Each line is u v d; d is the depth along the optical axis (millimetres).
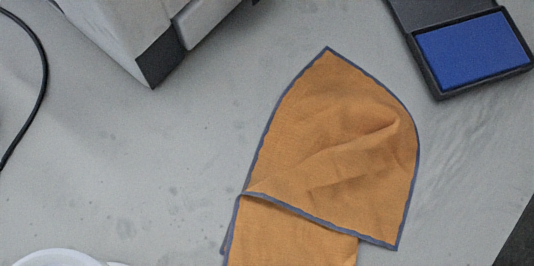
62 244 403
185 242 402
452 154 425
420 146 428
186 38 428
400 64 457
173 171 425
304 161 417
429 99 444
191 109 445
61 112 448
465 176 417
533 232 1134
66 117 446
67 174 426
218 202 414
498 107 440
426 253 395
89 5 336
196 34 437
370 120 420
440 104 442
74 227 408
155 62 416
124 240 404
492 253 393
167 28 398
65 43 475
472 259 392
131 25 354
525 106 439
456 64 440
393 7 470
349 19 476
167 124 441
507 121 434
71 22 463
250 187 417
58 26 482
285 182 407
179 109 446
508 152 424
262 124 439
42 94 451
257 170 422
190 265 396
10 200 418
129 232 406
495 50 445
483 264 390
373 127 425
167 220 409
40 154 433
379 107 414
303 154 426
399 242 397
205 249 400
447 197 411
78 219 411
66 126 442
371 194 411
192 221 409
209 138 435
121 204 415
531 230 1136
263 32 473
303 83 451
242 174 422
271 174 420
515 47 446
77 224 409
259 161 425
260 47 467
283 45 467
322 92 444
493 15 459
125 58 400
